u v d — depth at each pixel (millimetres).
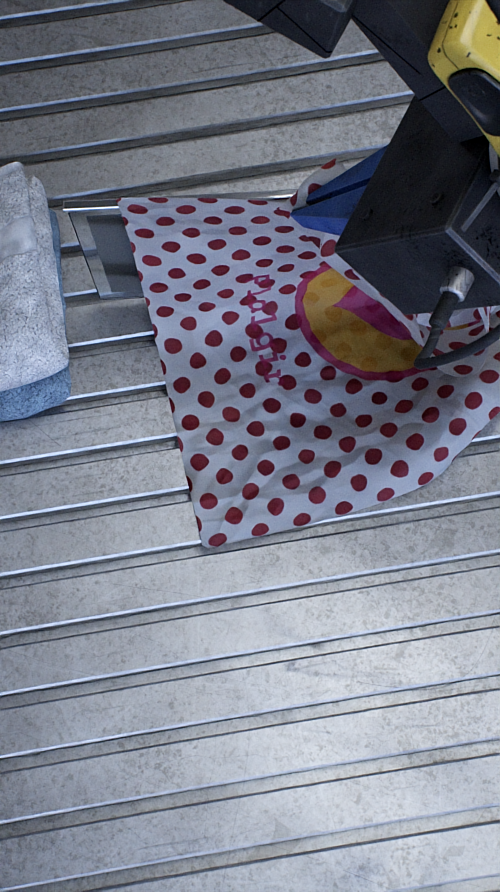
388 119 824
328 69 850
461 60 402
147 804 708
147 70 841
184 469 755
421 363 464
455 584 728
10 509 751
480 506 754
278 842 699
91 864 688
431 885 680
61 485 754
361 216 510
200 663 731
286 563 735
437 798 692
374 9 428
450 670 713
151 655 721
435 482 747
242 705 711
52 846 691
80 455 771
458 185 465
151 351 779
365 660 716
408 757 711
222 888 682
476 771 696
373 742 703
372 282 528
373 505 744
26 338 711
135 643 724
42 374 725
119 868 687
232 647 721
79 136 827
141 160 820
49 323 718
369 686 712
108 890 684
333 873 682
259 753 703
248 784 709
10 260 724
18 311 714
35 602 733
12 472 771
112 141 826
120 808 708
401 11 426
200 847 689
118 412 768
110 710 713
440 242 467
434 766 698
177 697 714
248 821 692
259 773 699
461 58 401
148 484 753
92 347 790
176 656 721
